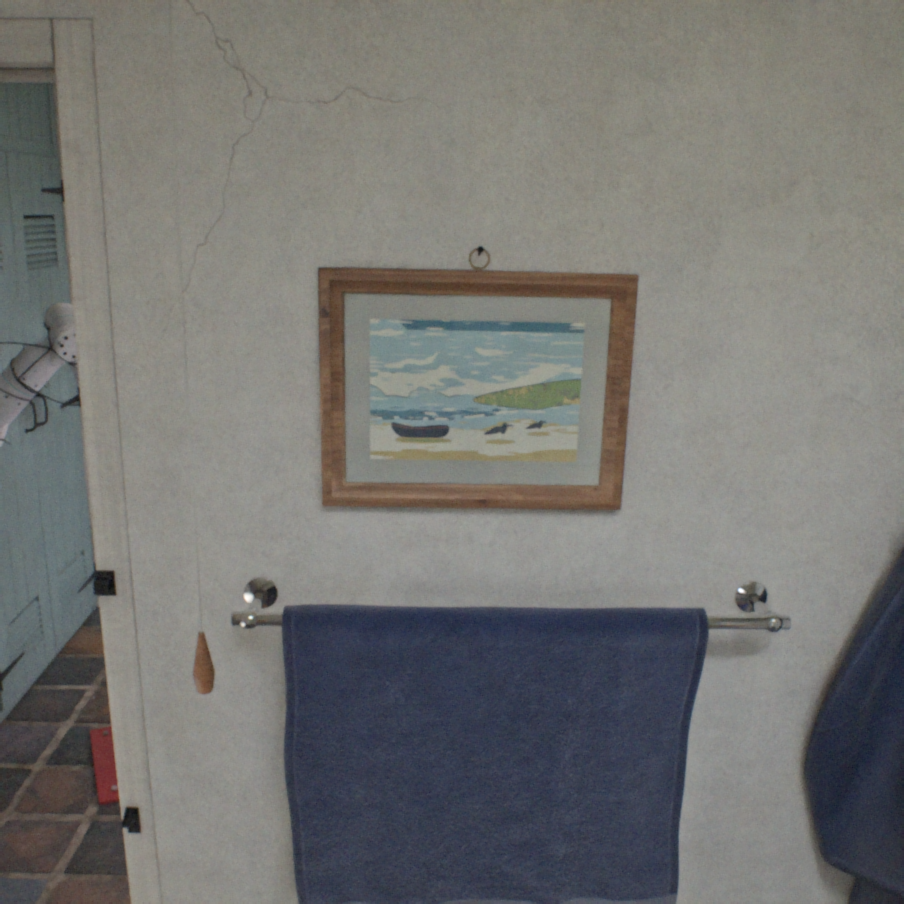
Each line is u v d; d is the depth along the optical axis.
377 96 0.964
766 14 0.952
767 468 1.090
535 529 1.102
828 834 1.194
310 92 0.960
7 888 2.408
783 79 0.971
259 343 1.031
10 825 2.660
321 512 1.088
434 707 1.058
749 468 1.089
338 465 1.057
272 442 1.063
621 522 1.103
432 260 1.012
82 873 2.480
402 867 1.117
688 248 1.017
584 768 1.088
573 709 1.063
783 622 1.054
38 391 2.465
